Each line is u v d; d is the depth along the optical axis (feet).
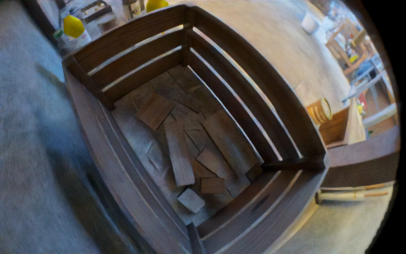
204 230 1.017
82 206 0.705
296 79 2.476
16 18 0.390
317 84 2.509
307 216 1.674
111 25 1.515
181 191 1.270
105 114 1.164
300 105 0.628
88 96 0.909
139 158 1.344
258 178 1.246
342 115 1.048
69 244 0.389
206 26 0.926
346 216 0.708
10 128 0.390
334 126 1.273
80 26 1.192
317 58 2.862
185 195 1.170
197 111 1.404
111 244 0.667
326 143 1.547
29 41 0.728
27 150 0.484
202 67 1.390
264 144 1.189
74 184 0.775
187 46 1.272
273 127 0.966
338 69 2.952
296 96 0.628
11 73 0.451
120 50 0.940
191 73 1.593
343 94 2.560
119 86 1.311
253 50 0.727
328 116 1.042
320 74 2.642
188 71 1.600
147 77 1.477
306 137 0.679
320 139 0.564
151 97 1.464
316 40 3.290
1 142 0.295
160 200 1.049
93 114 0.812
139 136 1.399
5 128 0.348
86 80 0.886
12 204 0.225
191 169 1.200
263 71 0.765
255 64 0.790
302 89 1.566
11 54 0.435
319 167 0.571
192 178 1.180
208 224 1.080
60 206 0.523
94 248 0.515
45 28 1.088
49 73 1.113
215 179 1.207
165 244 0.512
